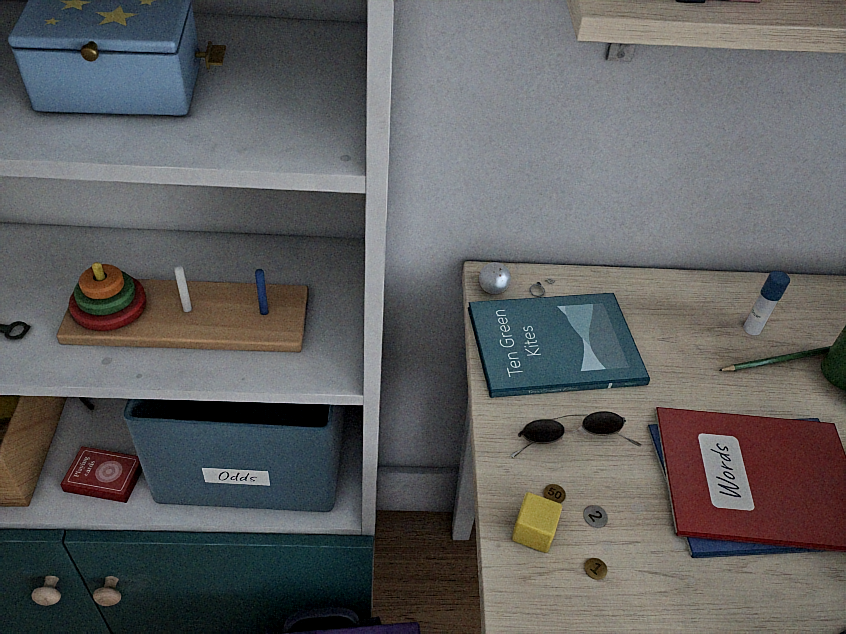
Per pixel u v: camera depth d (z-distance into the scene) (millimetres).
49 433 1168
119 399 1234
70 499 1117
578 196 1063
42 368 892
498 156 1016
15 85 730
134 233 1048
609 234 1112
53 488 1127
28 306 952
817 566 853
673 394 997
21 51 656
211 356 918
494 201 1068
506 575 823
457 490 1487
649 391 998
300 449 1010
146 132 696
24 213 1036
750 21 683
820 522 874
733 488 896
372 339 824
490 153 1012
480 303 1066
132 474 1127
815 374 1033
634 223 1098
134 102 695
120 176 672
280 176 673
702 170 1034
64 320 920
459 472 1452
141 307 927
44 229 1043
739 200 1070
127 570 1152
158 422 975
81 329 912
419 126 983
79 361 902
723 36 685
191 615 1266
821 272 1168
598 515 874
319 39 820
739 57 920
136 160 669
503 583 817
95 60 665
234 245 1044
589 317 1060
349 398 896
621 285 1123
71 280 985
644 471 918
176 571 1156
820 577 844
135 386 883
